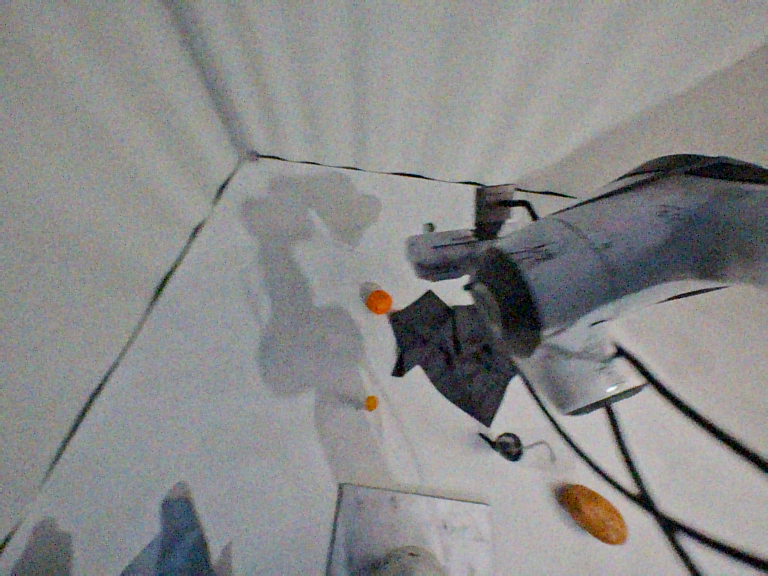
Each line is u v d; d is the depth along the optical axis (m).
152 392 0.591
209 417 0.574
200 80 0.755
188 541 0.466
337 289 0.744
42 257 0.463
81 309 0.532
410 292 0.753
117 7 0.533
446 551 0.479
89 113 0.512
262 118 0.889
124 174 0.587
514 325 0.192
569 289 0.169
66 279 0.501
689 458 0.587
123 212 0.593
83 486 0.506
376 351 0.665
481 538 0.491
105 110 0.534
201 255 0.774
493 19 0.608
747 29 0.574
